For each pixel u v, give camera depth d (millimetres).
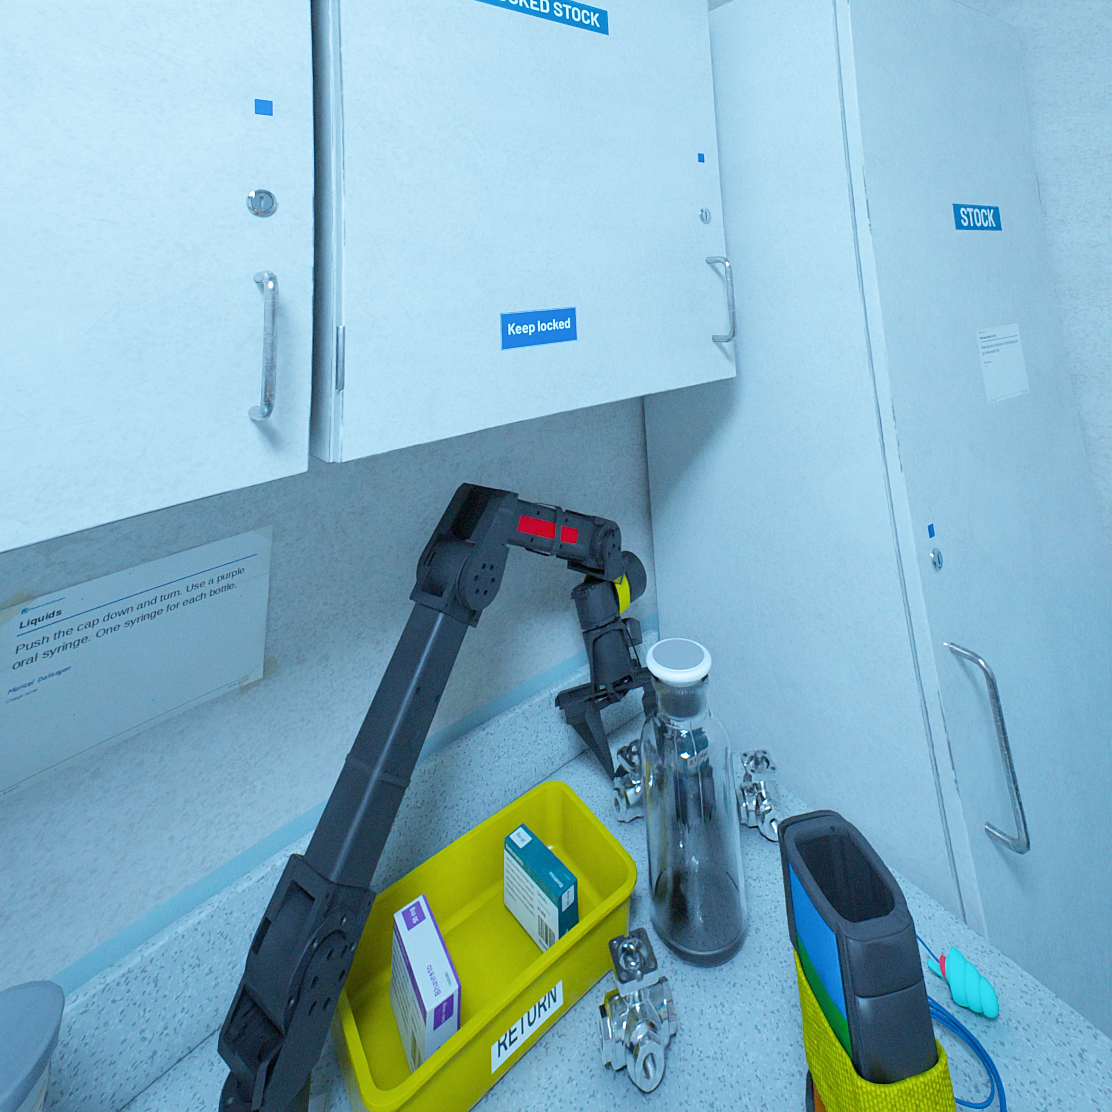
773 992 717
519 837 807
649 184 897
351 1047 645
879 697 859
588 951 720
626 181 871
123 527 733
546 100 804
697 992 717
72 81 527
